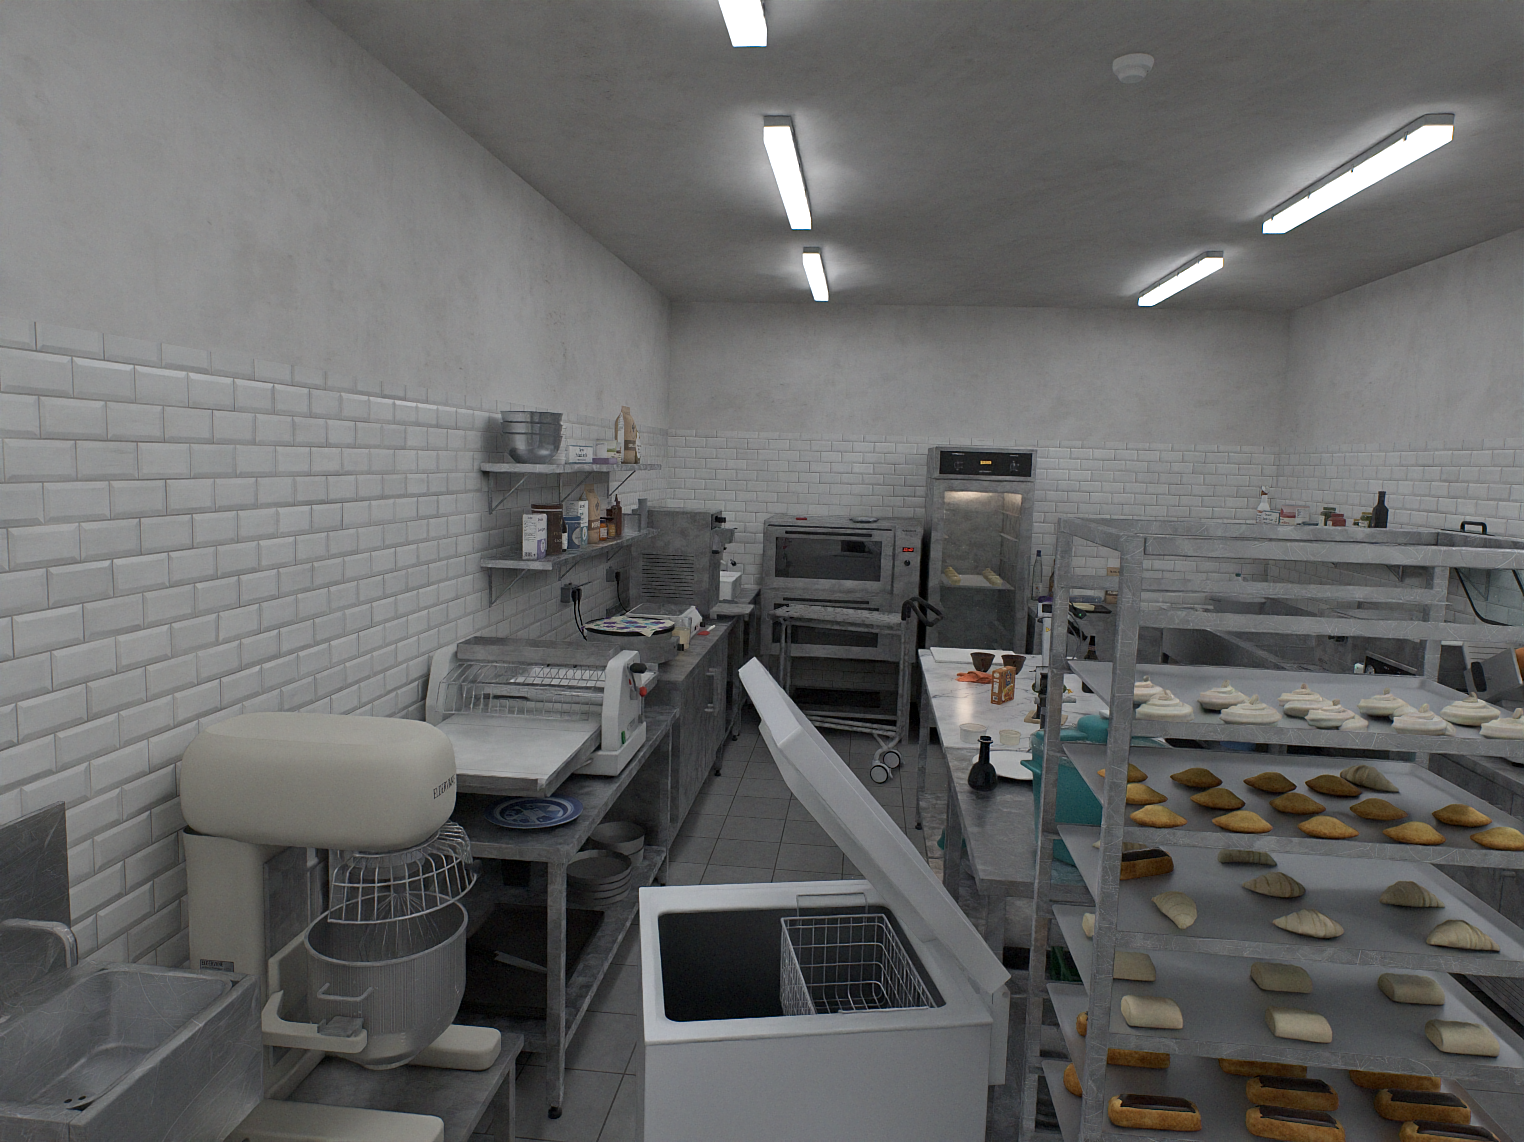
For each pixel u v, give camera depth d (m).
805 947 2.220
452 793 2.059
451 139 3.250
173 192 1.979
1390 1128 1.433
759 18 2.256
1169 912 1.420
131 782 1.933
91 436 1.797
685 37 2.543
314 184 2.472
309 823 1.913
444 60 2.744
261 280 2.275
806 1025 1.701
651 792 4.084
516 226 3.868
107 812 1.874
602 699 3.217
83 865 1.820
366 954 2.132
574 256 4.628
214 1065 1.630
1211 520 6.645
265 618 2.345
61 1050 1.659
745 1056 1.673
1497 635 1.254
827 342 6.784
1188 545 1.258
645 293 6.092
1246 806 1.478
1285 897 1.511
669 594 5.557
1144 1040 1.356
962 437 6.757
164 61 1.940
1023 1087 1.815
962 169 3.599
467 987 2.856
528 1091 2.747
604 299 5.173
